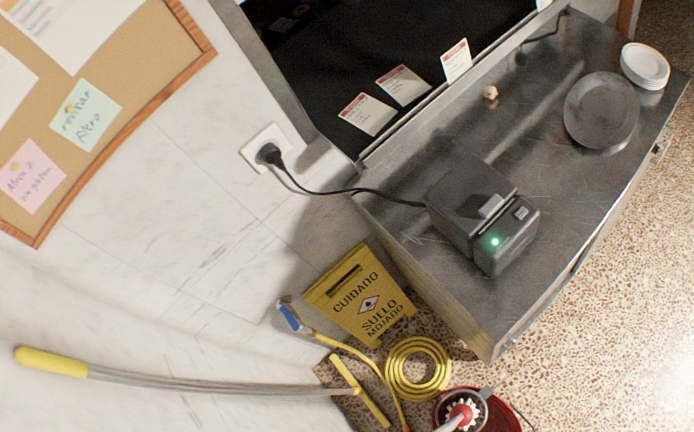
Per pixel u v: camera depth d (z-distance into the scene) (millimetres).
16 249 489
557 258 717
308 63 918
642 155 736
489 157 868
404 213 873
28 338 409
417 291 1429
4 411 300
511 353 1421
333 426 1291
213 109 621
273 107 697
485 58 750
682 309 1195
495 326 701
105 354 578
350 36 919
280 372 1314
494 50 753
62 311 538
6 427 290
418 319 1611
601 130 795
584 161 785
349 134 769
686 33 1760
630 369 1194
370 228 1189
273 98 684
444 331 1553
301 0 1398
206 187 714
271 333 1226
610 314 1335
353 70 854
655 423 1044
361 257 1204
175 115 581
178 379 744
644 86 787
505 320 700
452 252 797
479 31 797
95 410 442
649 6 1955
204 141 649
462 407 1098
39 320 460
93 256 625
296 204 910
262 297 1064
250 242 892
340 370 1565
